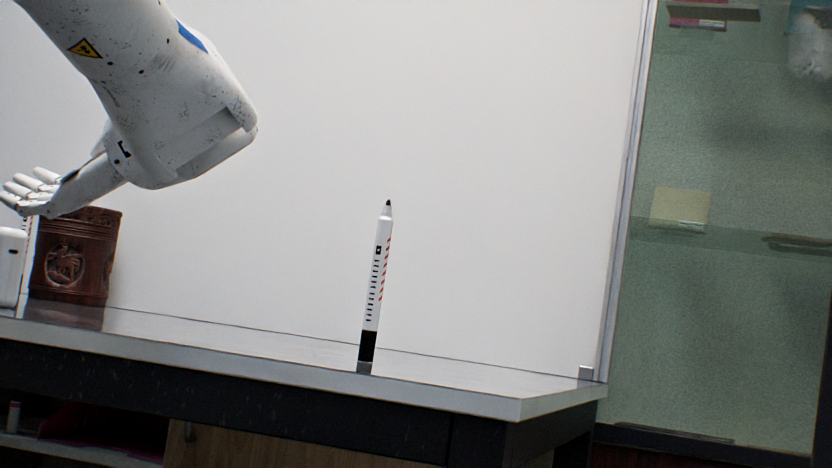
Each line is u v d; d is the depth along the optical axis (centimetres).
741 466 180.5
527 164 165.9
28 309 125.2
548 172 165.0
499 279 165.2
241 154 176.7
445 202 168.2
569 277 162.8
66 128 184.5
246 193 175.9
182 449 197.9
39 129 185.6
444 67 170.3
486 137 167.8
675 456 183.0
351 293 170.3
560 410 122.4
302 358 104.7
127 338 99.9
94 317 129.5
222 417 98.2
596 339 161.1
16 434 215.0
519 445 99.4
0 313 107.1
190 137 93.5
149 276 178.4
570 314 162.3
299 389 96.8
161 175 94.1
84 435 223.6
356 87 173.3
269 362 96.6
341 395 95.9
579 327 161.8
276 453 193.8
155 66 85.5
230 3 179.7
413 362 133.0
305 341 151.0
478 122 168.3
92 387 101.4
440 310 166.8
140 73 85.1
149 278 178.3
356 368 100.8
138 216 179.9
